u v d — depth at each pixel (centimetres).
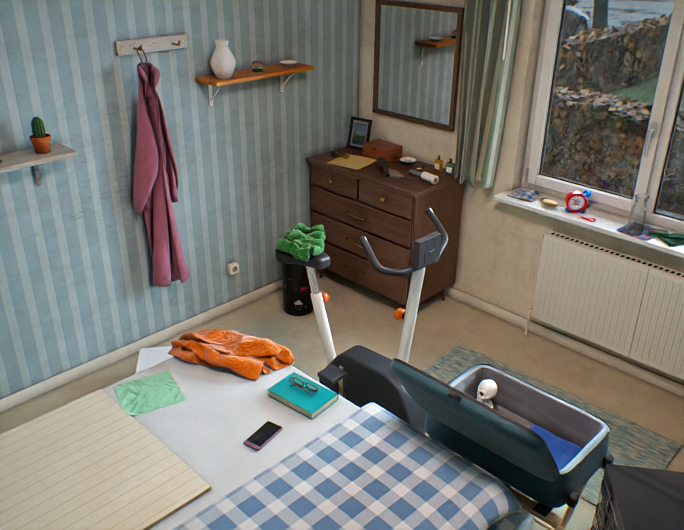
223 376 285.8
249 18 385.6
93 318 375.8
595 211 379.3
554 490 228.8
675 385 370.9
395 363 230.3
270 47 402.5
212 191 406.0
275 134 426.8
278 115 423.6
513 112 389.6
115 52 336.3
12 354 348.6
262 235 446.5
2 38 298.0
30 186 327.5
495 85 382.3
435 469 223.7
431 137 436.5
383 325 432.7
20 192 325.0
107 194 357.8
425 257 263.2
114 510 218.5
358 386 313.3
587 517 294.6
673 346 354.8
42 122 309.9
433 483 218.2
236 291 446.0
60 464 236.6
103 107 340.9
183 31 358.9
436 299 463.2
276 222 451.8
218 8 369.4
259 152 422.2
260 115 413.5
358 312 446.8
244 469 237.6
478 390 274.6
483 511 207.0
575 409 256.8
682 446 335.3
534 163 399.2
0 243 326.0
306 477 220.0
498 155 405.6
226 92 390.5
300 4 408.1
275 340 416.0
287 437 252.5
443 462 226.5
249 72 385.8
